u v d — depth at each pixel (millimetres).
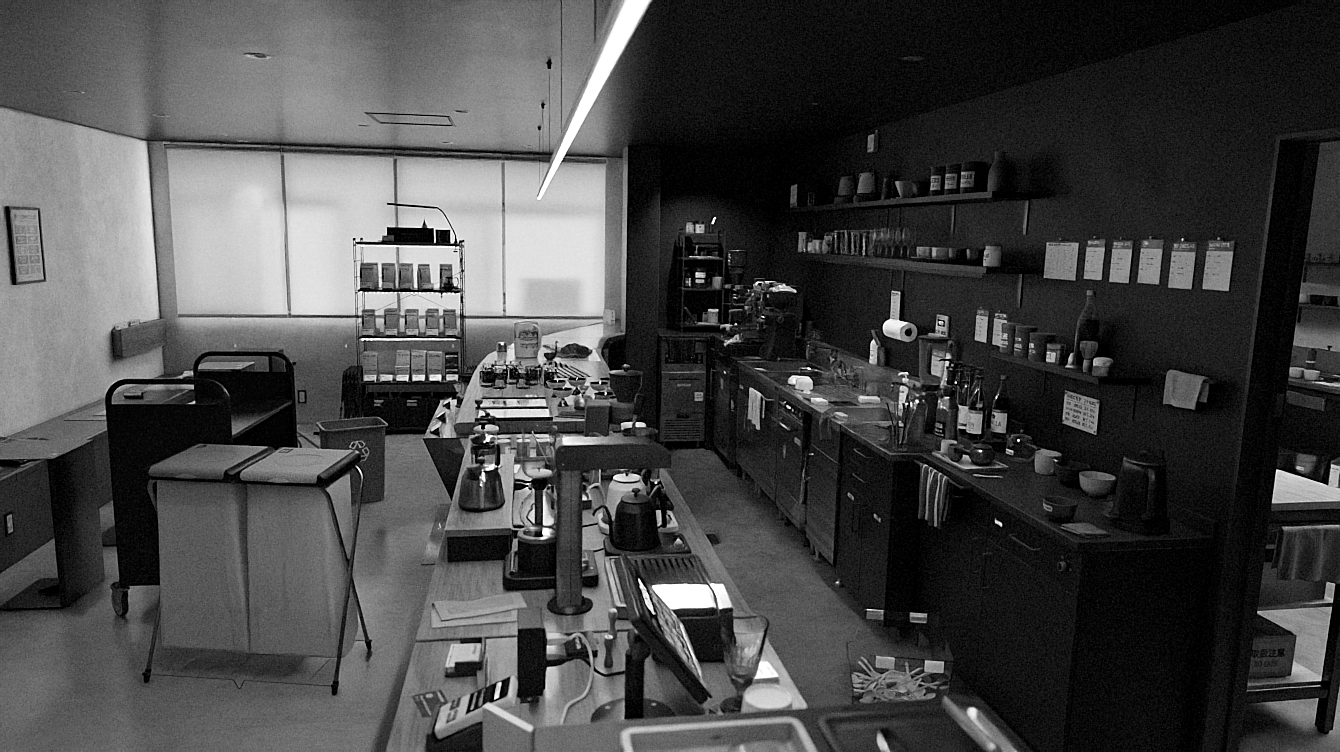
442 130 5989
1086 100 3327
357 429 5489
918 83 3781
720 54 3263
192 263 7371
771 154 7230
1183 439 2845
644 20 2766
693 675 1387
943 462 3551
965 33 2847
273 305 7528
